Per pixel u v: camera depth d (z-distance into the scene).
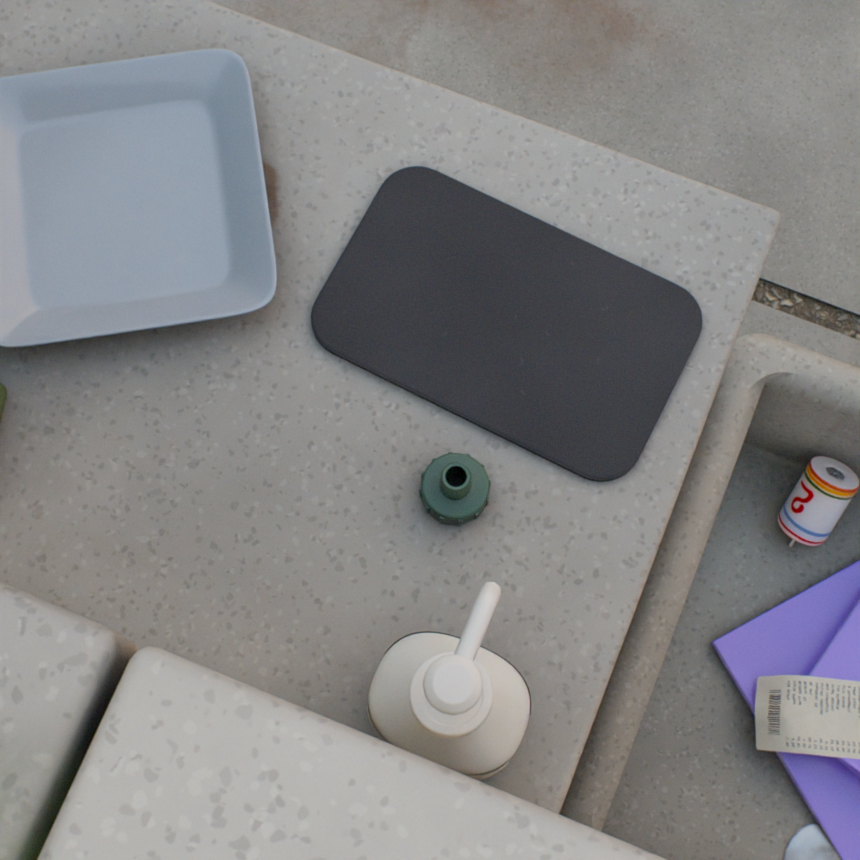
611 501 0.761
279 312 0.788
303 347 0.783
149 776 0.368
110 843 0.363
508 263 0.792
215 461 0.766
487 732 0.624
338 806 0.366
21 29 0.834
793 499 1.080
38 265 0.787
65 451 0.767
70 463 0.765
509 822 0.365
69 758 0.377
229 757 0.369
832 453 1.076
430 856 0.363
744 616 1.096
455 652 0.568
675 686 1.082
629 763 1.067
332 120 0.819
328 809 0.366
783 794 1.061
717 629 1.093
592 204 0.806
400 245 0.795
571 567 0.751
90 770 0.368
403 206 0.801
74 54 0.829
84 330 0.762
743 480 1.124
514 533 0.756
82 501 0.760
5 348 0.782
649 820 1.056
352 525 0.757
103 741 0.370
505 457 0.767
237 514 0.758
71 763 0.381
